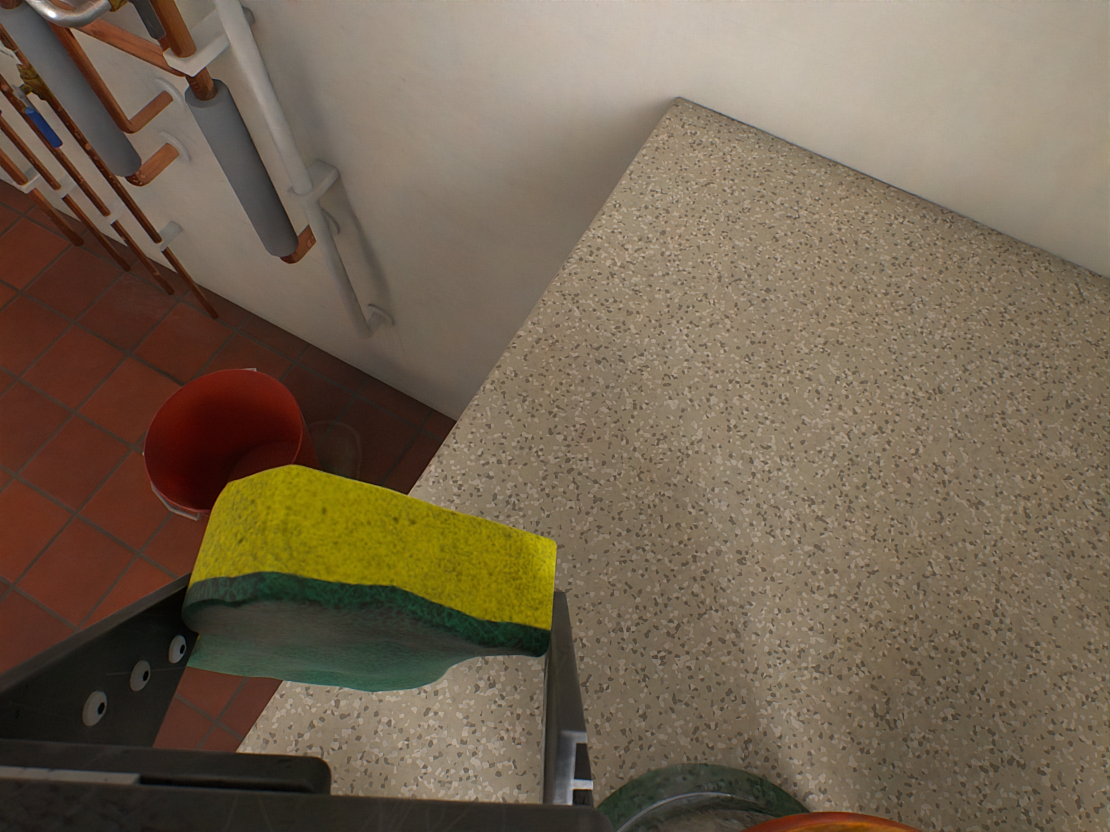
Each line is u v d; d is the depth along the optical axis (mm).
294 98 728
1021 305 429
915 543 361
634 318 410
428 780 304
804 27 410
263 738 308
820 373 401
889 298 426
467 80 583
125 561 1211
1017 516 370
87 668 125
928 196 461
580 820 86
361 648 160
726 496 366
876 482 374
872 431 387
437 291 935
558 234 698
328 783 101
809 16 403
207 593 125
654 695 323
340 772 304
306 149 801
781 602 344
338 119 721
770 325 413
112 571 1202
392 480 1298
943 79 395
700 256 432
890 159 453
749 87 460
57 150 1081
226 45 637
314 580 122
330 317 1225
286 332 1418
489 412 380
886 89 416
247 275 1260
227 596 121
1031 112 386
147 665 143
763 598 345
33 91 899
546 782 125
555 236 703
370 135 716
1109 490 379
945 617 345
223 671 194
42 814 79
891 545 360
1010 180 424
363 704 316
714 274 427
